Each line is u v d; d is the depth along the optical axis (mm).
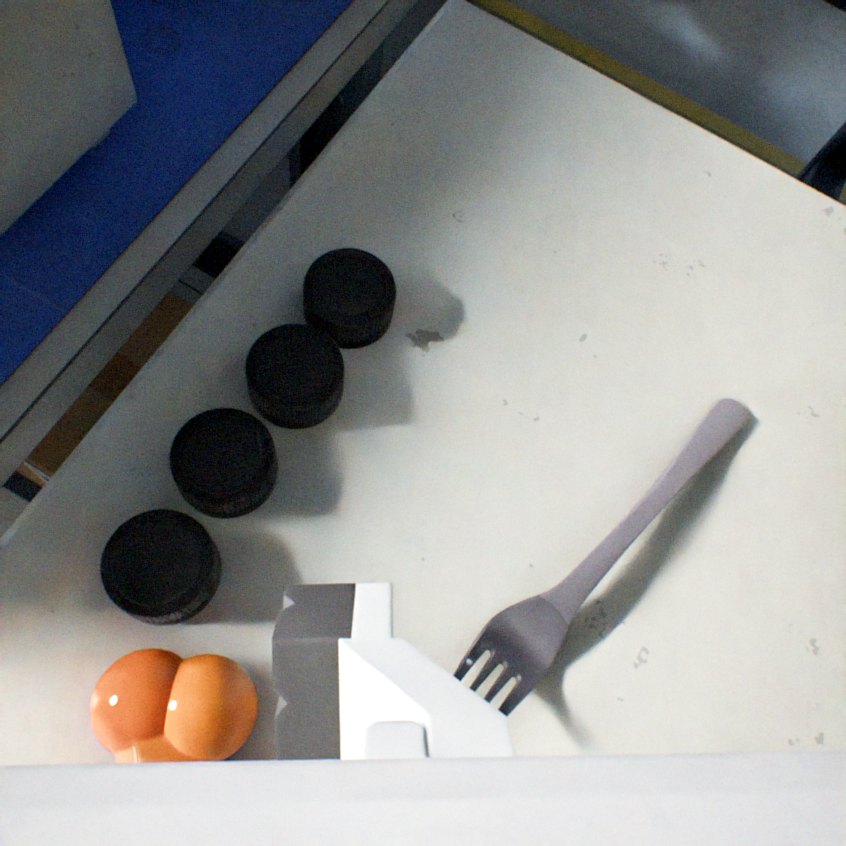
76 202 428
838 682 291
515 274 336
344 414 301
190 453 267
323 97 507
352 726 88
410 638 273
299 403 280
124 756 223
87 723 249
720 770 55
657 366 330
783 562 305
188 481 264
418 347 316
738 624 293
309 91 483
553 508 299
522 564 289
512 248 341
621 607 289
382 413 303
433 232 338
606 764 56
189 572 252
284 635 89
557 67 385
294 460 291
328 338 291
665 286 346
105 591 264
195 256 460
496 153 359
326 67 492
